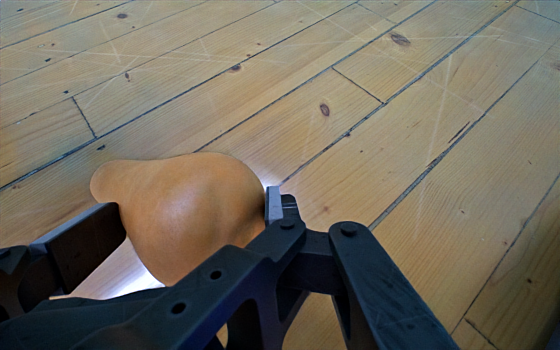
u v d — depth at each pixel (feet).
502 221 0.506
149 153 0.594
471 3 0.926
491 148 0.597
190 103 0.676
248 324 0.185
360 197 0.534
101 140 0.614
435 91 0.695
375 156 0.587
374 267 0.177
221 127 0.633
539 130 0.624
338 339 0.407
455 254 0.474
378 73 0.734
